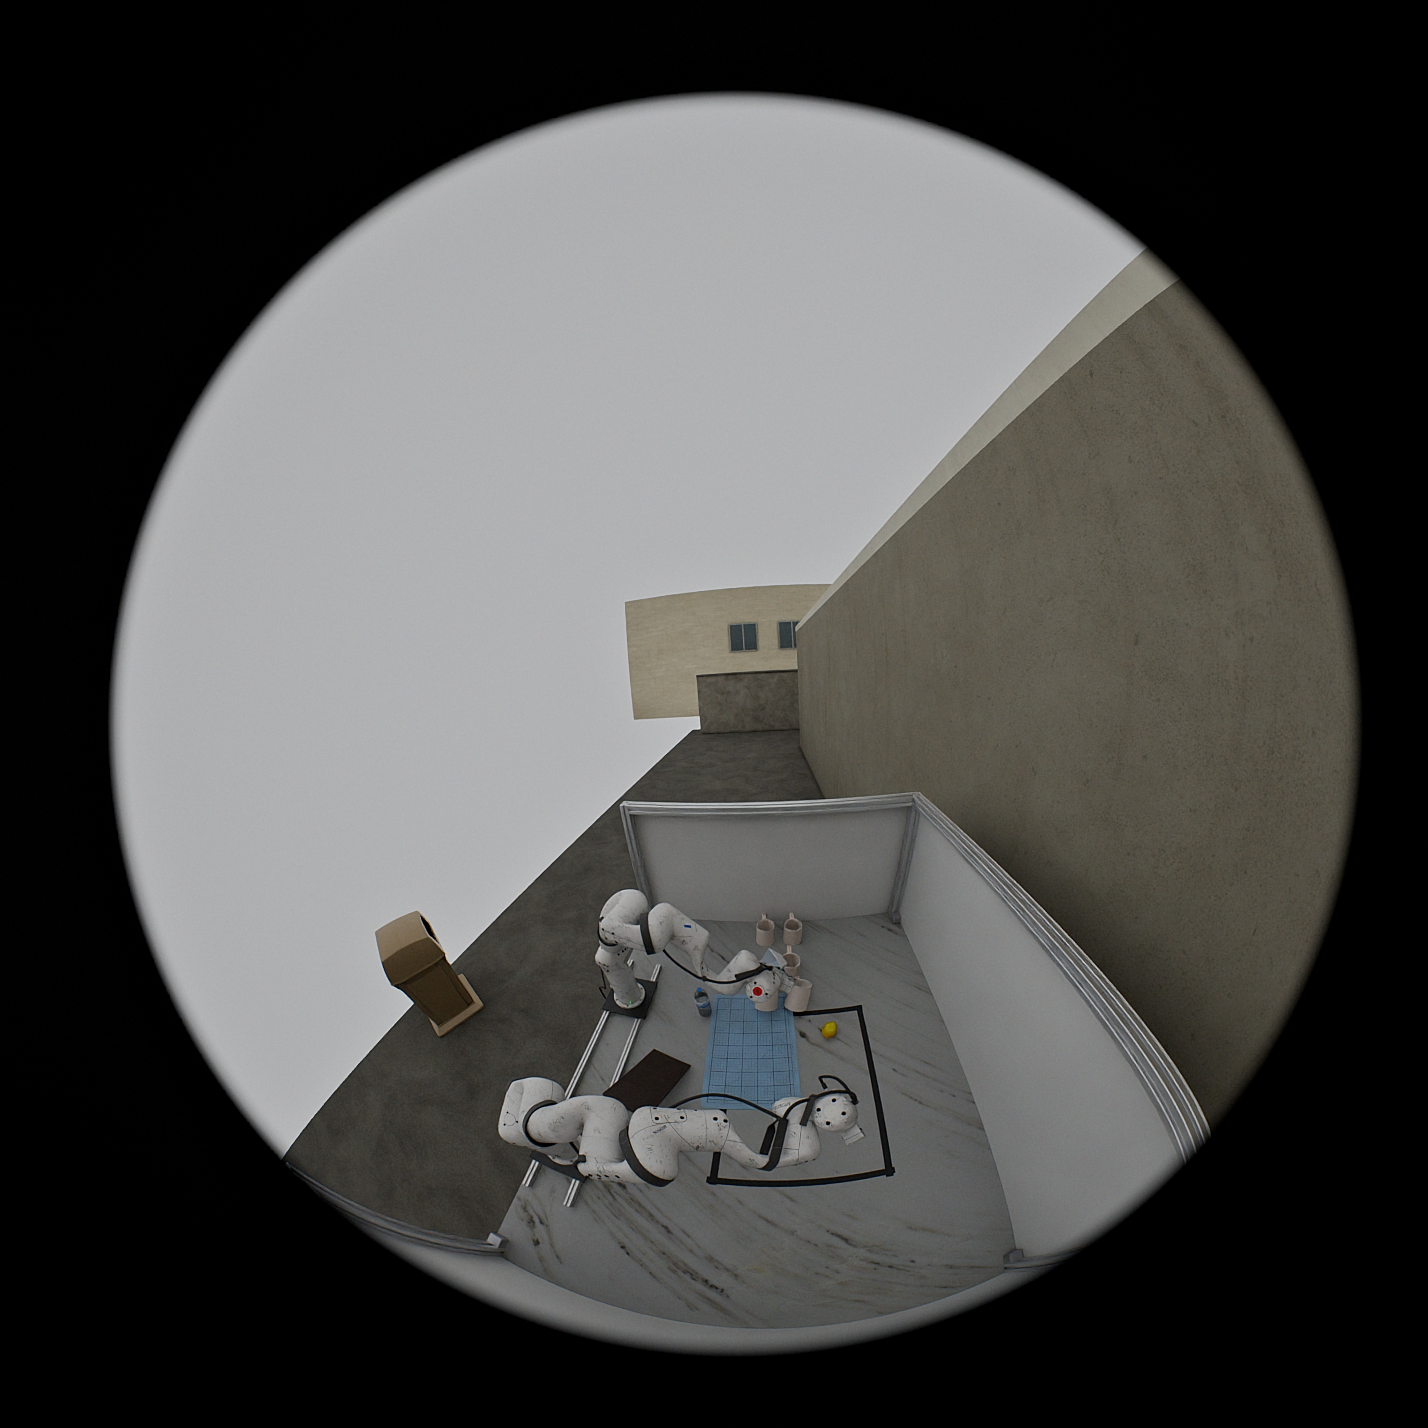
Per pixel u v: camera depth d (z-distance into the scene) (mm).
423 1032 672
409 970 741
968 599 948
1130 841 299
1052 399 243
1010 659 765
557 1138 168
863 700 2456
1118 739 366
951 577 1032
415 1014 755
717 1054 644
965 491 777
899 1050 558
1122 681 348
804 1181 206
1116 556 291
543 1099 252
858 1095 443
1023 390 308
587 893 2444
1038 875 593
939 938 790
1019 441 434
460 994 978
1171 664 208
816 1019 752
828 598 3366
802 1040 676
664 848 1261
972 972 562
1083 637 453
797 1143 205
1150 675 266
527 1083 277
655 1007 828
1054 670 575
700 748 7798
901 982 826
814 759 5192
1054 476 379
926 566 1215
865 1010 748
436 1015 772
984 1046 381
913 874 1082
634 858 1252
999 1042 340
